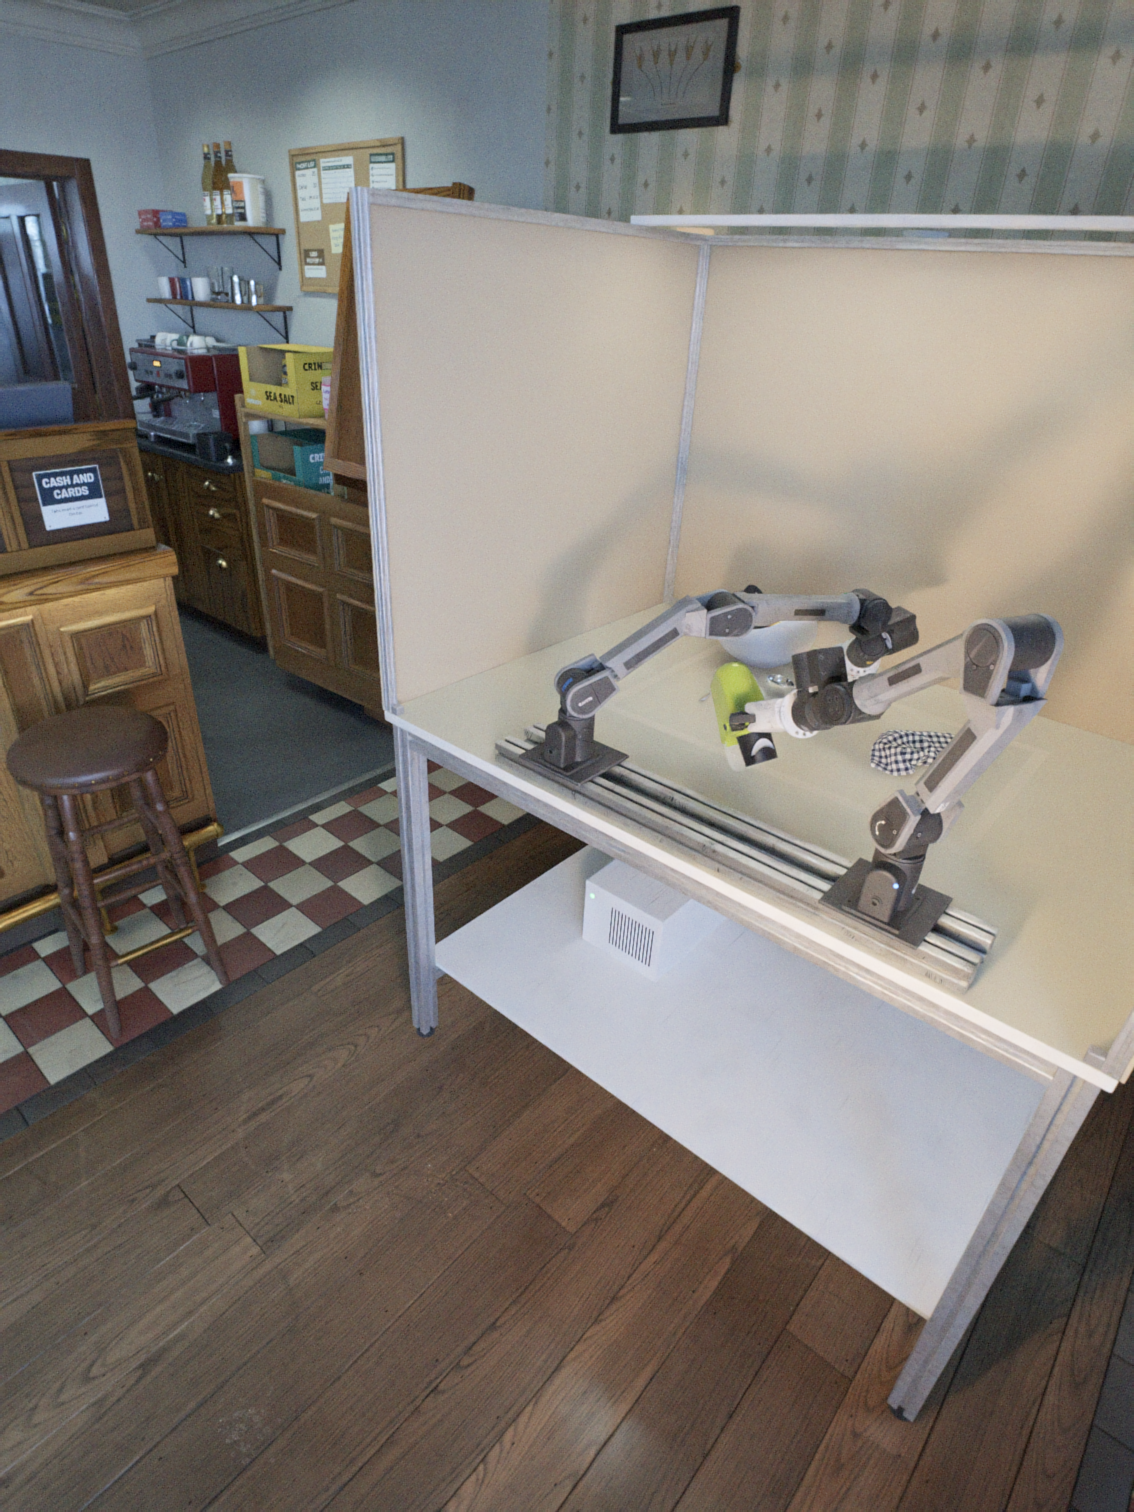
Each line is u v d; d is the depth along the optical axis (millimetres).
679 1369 1475
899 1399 1396
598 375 1803
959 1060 1819
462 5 2618
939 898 1149
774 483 2008
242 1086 1957
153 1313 1513
